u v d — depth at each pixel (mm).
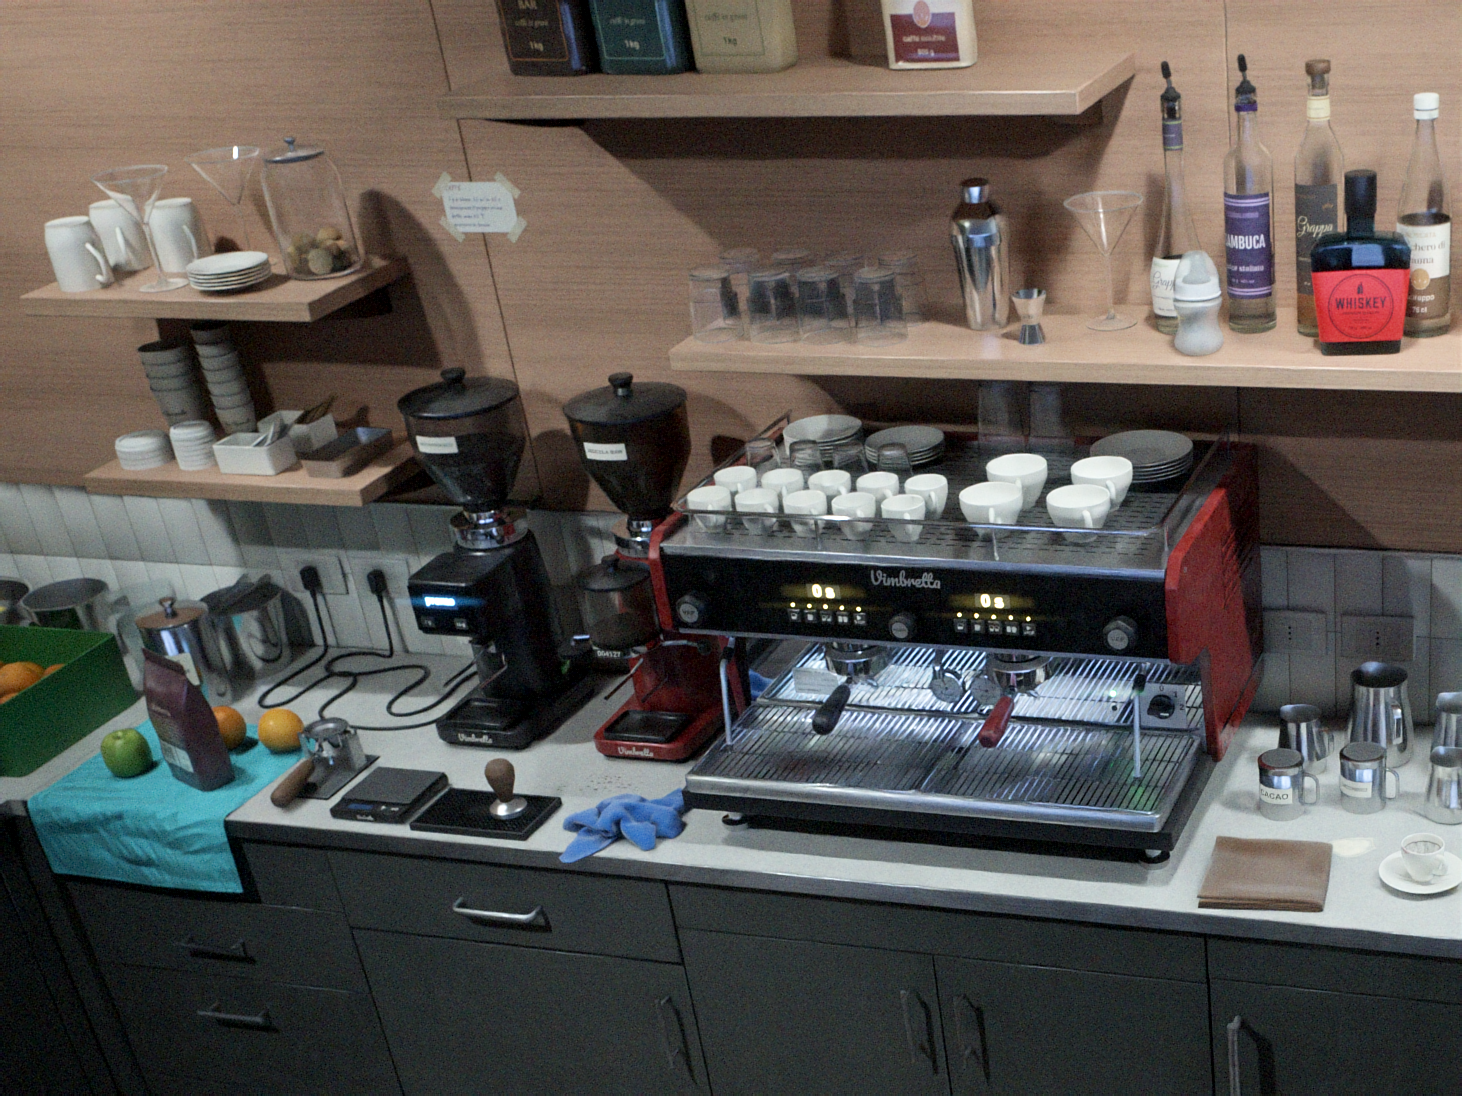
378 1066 3497
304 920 3354
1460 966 2792
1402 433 3017
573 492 3463
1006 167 2964
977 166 2975
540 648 3429
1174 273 2824
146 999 3567
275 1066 3570
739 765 3087
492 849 3131
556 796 3250
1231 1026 2904
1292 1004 2903
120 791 3356
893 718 3145
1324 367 2720
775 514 2838
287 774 3373
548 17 2886
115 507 3761
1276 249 2922
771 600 2896
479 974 3312
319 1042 3505
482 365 3378
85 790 3366
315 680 3683
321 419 3414
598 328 3283
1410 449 3027
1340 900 2847
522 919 3167
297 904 3339
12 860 3407
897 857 3022
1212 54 2803
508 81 2926
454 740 3402
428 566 3303
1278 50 2777
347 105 3193
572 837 3134
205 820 3259
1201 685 2959
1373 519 3102
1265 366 2741
